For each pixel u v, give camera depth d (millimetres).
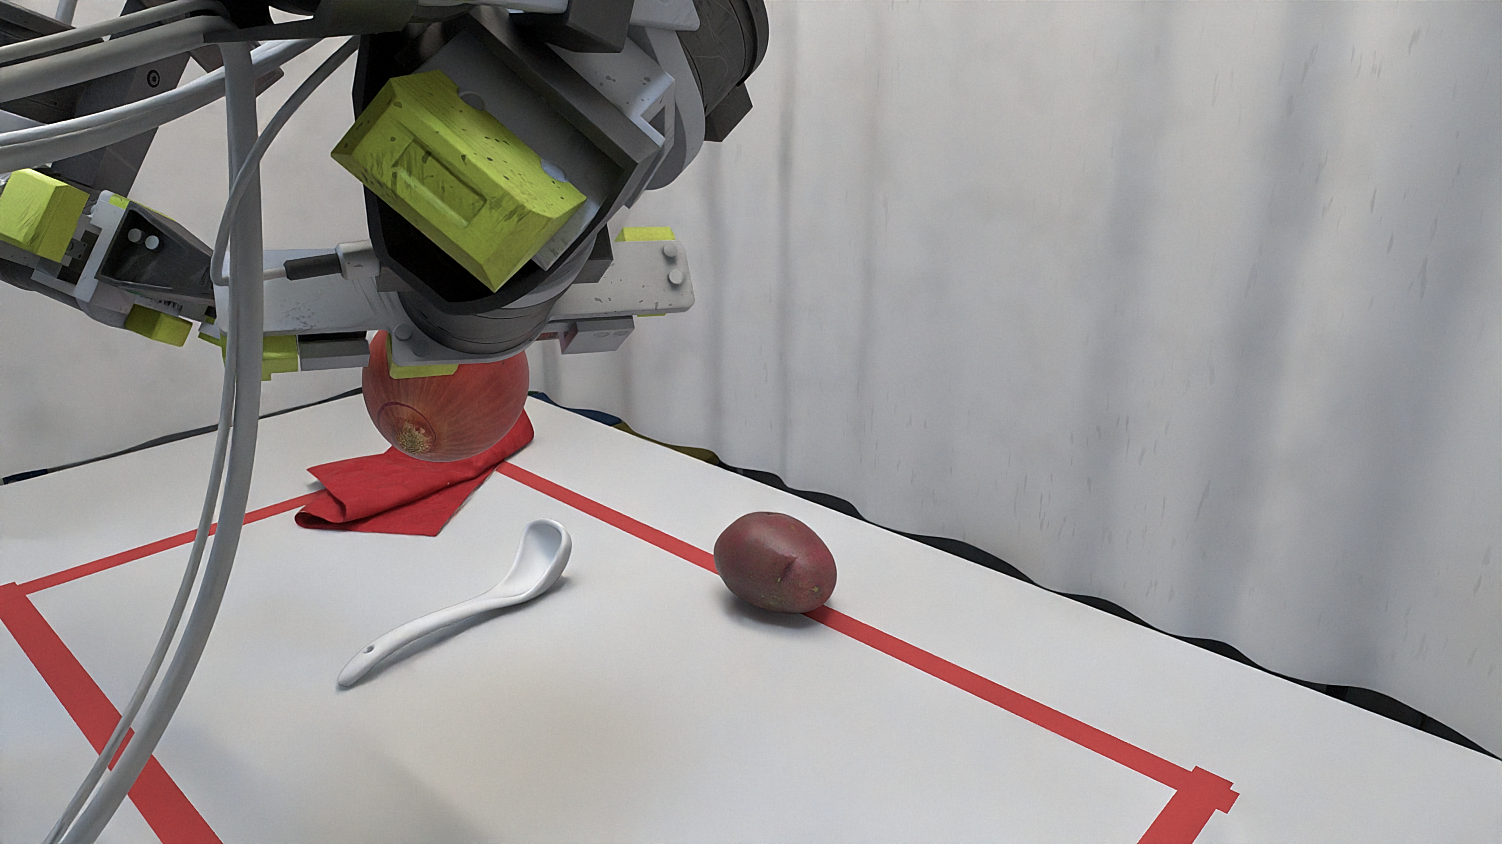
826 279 817
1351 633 615
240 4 254
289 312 328
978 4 668
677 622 688
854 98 754
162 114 272
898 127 717
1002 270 712
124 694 608
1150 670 641
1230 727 589
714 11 296
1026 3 649
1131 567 698
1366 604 607
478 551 779
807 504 863
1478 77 502
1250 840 506
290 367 338
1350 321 560
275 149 994
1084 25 617
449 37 258
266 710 595
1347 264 555
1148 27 592
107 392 938
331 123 1038
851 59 747
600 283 374
